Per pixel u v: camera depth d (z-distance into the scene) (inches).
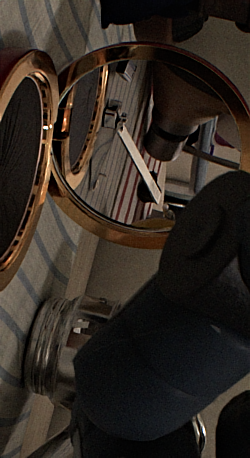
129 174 9.75
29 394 14.16
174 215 9.97
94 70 8.89
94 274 18.12
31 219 9.44
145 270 17.99
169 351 3.17
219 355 3.11
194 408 3.43
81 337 12.46
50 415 17.57
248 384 17.58
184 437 4.07
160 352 3.20
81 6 10.02
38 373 12.92
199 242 2.94
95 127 9.42
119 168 9.72
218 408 17.64
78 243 15.03
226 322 3.01
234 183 2.91
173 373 3.23
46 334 12.68
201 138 9.16
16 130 7.96
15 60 7.04
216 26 18.08
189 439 4.11
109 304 12.93
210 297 2.87
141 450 3.89
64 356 12.49
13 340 11.91
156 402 3.36
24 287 11.68
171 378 3.25
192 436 4.18
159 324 3.16
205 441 12.59
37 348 12.70
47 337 12.66
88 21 10.70
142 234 10.17
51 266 13.18
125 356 3.32
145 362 3.28
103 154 9.65
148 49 8.39
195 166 9.44
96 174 9.86
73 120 9.42
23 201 9.15
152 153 9.47
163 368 3.23
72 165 9.85
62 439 11.65
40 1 8.14
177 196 9.78
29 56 7.21
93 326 12.40
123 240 10.24
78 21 10.13
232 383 3.32
